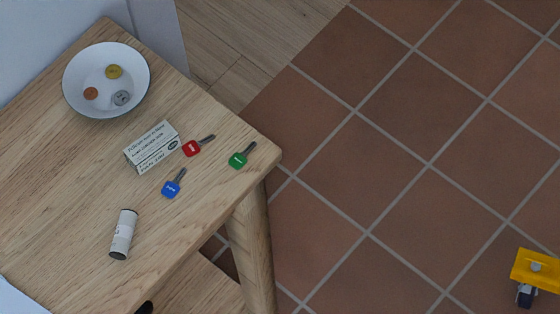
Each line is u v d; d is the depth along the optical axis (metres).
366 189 2.725
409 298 2.608
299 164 2.760
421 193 2.714
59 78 1.943
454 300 2.602
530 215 2.679
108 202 1.843
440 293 2.610
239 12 2.947
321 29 2.915
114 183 1.857
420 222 2.684
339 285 2.628
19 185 1.863
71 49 1.966
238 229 2.033
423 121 2.793
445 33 2.893
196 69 2.882
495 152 2.750
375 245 2.665
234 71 2.875
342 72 2.860
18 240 1.823
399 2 2.937
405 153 2.760
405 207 2.701
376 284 2.625
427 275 2.629
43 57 1.960
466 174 2.730
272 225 2.697
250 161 1.862
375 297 2.613
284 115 2.817
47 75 1.946
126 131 1.895
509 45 2.870
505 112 2.793
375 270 2.639
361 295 2.616
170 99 1.917
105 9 2.017
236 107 2.832
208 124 1.894
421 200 2.707
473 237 2.663
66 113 1.914
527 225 2.669
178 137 1.857
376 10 2.931
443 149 2.759
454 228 2.674
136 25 2.094
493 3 2.923
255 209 1.989
